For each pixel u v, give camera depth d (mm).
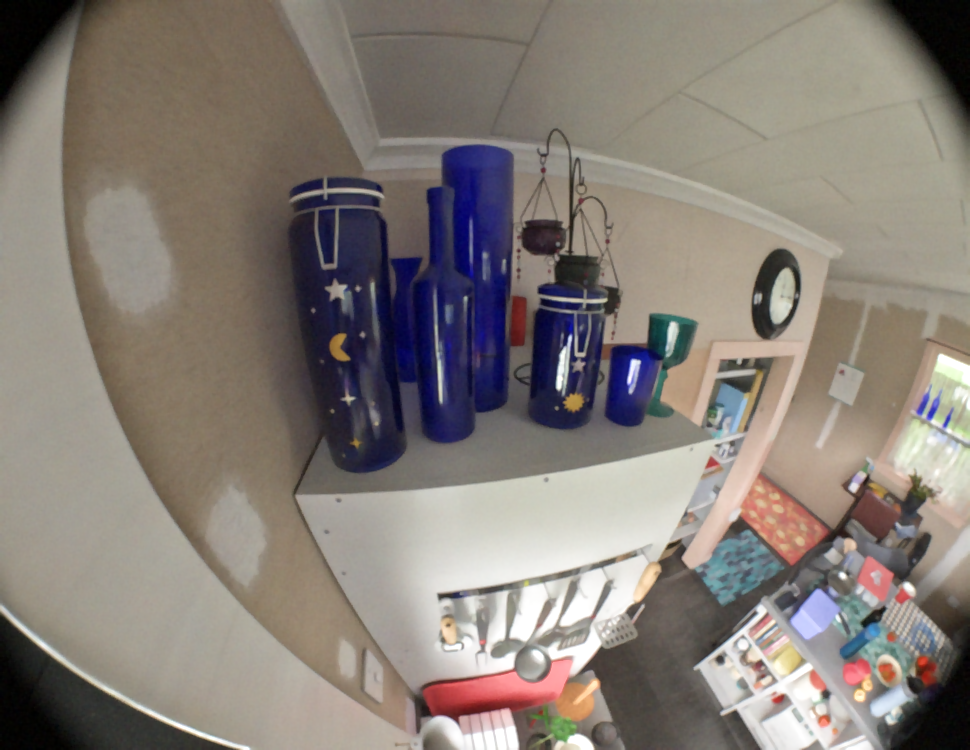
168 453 124
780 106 285
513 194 734
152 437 113
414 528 319
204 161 138
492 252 789
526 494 326
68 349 56
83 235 64
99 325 80
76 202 55
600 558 422
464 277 803
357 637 367
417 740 331
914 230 416
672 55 267
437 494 303
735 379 1731
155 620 72
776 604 845
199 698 73
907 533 910
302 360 342
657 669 1284
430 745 366
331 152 409
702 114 395
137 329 105
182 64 85
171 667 68
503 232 772
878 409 1517
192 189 133
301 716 146
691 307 970
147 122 80
